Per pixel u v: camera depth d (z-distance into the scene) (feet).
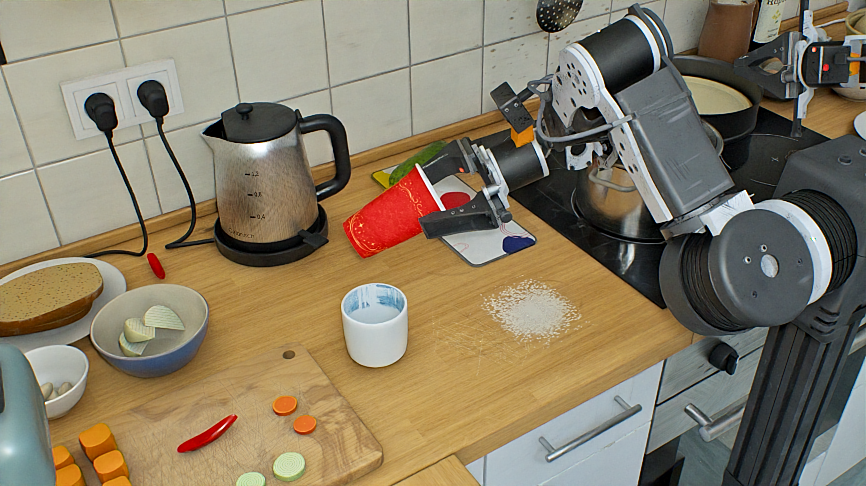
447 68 4.665
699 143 2.304
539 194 4.333
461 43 4.631
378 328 3.133
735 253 2.229
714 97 5.124
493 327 3.506
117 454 2.788
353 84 4.371
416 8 4.352
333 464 2.849
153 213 4.099
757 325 2.255
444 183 4.440
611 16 5.176
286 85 4.154
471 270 3.830
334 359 3.358
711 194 2.299
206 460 2.868
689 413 3.993
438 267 3.852
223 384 3.167
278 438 2.946
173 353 3.108
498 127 4.977
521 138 3.004
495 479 3.358
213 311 3.611
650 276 3.756
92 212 3.918
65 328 3.500
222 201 3.796
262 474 2.817
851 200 2.379
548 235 4.053
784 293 2.261
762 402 3.047
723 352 3.830
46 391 3.105
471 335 3.466
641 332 3.470
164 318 3.379
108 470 2.732
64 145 3.686
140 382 3.262
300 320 3.556
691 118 2.301
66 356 3.206
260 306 3.635
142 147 3.895
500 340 3.439
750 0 5.402
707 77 5.300
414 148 4.771
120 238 4.019
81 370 3.178
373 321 3.427
